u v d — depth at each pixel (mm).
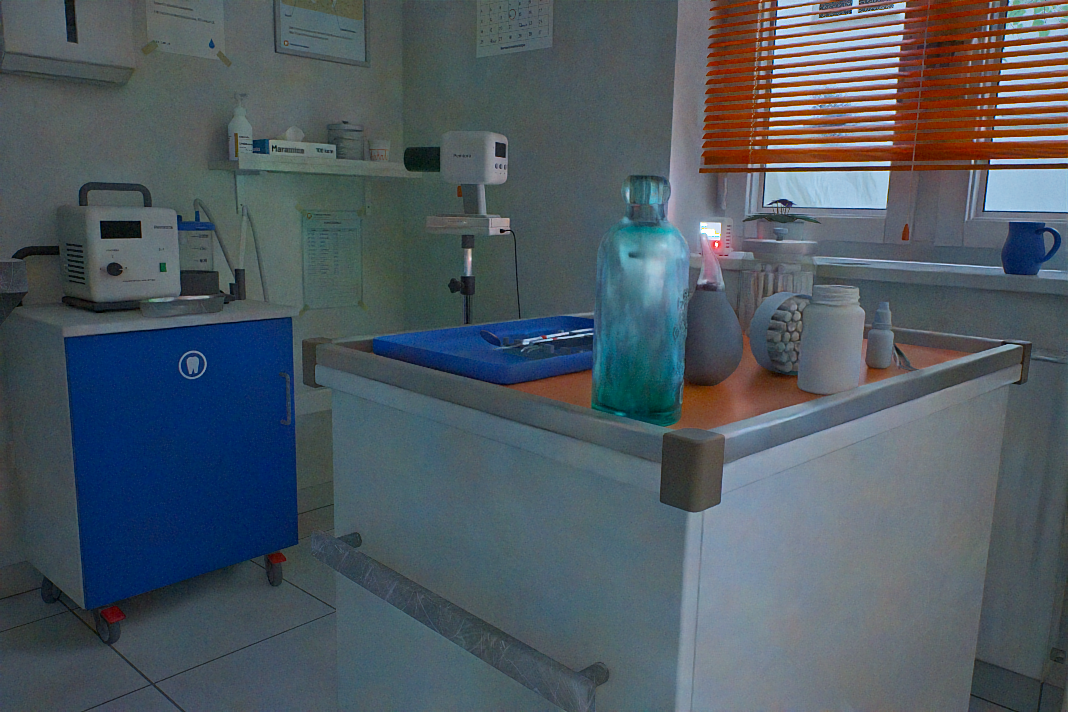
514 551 618
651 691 535
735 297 2018
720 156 2151
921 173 1919
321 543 751
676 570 510
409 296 2848
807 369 685
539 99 2361
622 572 542
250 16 2337
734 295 2020
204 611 2029
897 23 1812
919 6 1793
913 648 800
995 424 874
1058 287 1539
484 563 645
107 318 1803
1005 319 1630
